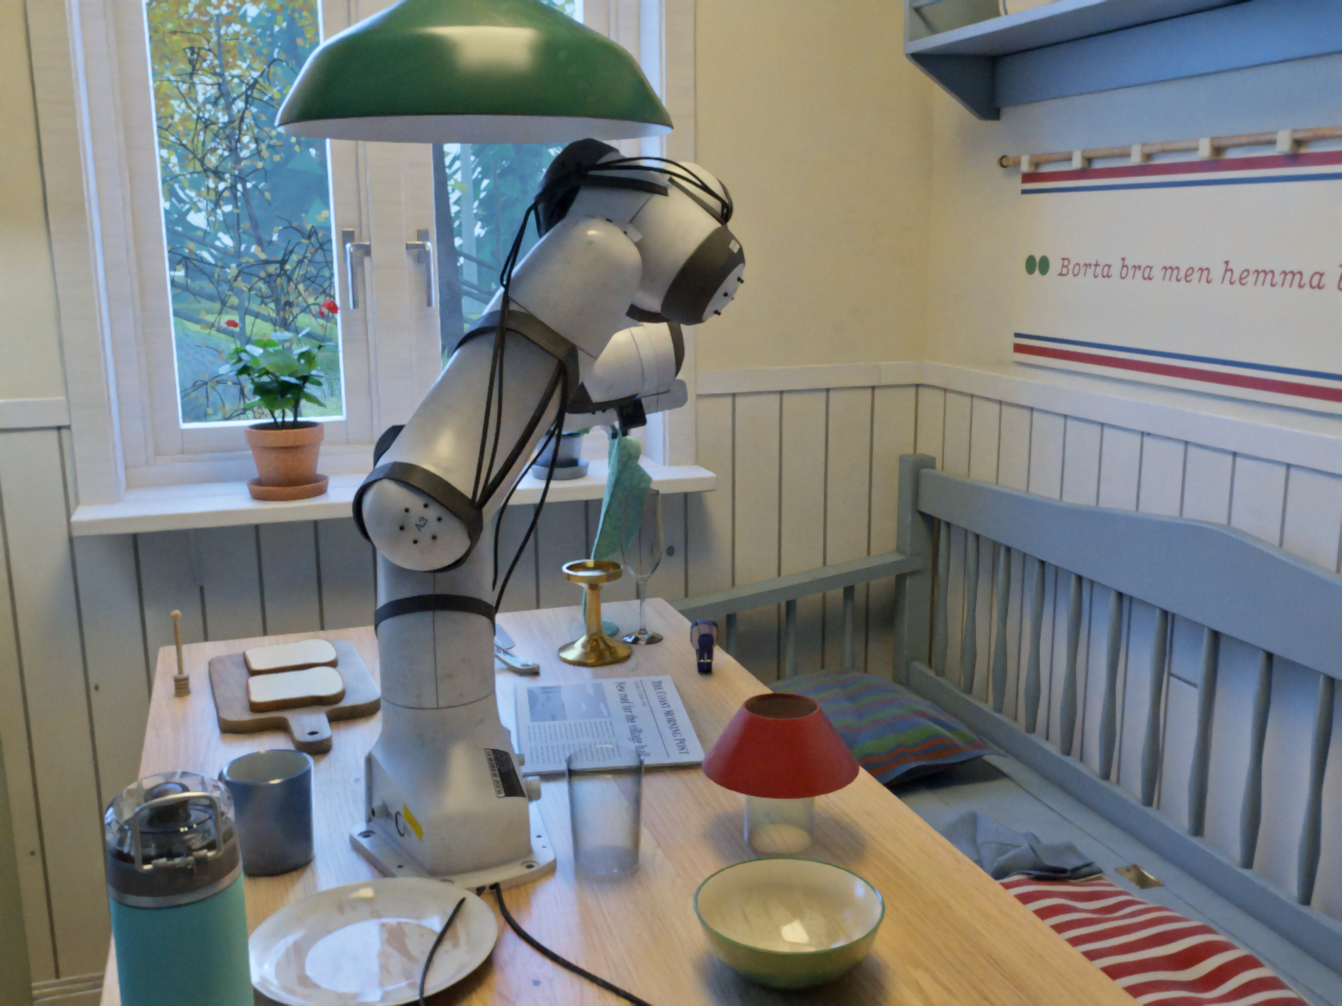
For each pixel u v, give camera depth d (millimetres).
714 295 1231
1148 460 1912
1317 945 1581
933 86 2404
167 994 771
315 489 2119
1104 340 1978
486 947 1033
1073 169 2019
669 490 2271
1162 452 1881
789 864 1089
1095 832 1919
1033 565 2215
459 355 1176
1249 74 1669
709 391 2380
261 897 1150
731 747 1204
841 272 2421
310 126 1313
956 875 1180
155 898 758
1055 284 2085
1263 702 1651
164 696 1650
